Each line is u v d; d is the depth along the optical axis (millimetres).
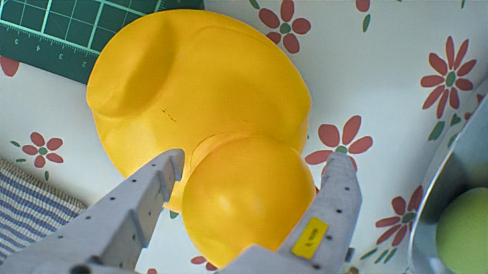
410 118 176
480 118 171
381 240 219
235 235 95
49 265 60
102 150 192
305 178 103
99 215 91
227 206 99
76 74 171
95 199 207
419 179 195
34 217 207
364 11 153
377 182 196
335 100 174
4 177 194
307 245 67
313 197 102
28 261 70
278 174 100
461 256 159
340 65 166
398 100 172
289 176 100
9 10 159
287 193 96
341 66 166
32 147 194
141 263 230
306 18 157
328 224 71
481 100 145
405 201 203
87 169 198
